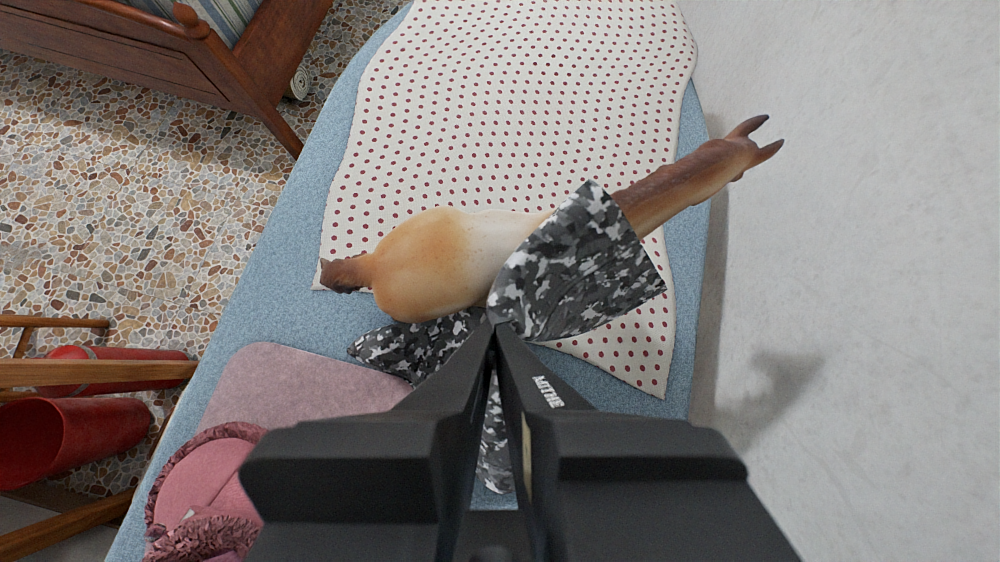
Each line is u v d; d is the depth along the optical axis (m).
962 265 0.158
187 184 1.187
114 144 1.206
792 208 0.267
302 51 1.077
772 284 0.266
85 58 0.949
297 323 0.248
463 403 0.073
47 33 0.883
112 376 0.755
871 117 0.222
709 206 0.298
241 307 0.248
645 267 0.160
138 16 0.746
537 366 0.088
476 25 0.326
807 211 0.252
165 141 1.222
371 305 0.255
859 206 0.214
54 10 0.796
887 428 0.170
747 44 0.397
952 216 0.167
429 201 0.278
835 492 0.185
